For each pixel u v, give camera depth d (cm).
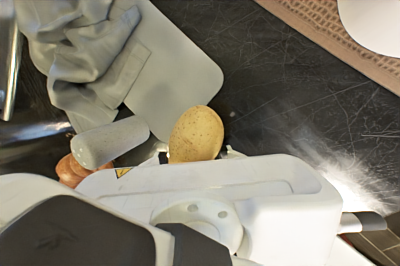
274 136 19.1
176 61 20.6
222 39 18.5
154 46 21.2
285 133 18.6
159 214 9.0
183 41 19.7
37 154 39.1
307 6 15.0
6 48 32.0
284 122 18.3
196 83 20.4
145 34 21.2
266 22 16.6
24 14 23.0
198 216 9.2
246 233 9.5
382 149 15.9
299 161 13.2
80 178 28.7
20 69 32.9
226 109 20.3
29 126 37.2
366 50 14.4
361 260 36.1
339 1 14.0
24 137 39.1
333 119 16.6
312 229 8.7
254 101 18.9
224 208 9.1
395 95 14.7
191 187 11.7
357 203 17.8
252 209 8.5
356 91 15.5
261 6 16.4
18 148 41.3
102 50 21.4
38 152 38.7
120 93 24.6
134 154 27.9
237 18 17.4
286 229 8.7
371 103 15.3
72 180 28.1
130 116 26.1
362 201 17.6
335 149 17.2
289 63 16.8
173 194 11.5
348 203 18.1
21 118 37.4
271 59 17.2
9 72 33.4
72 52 22.3
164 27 20.1
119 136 19.9
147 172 13.9
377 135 15.8
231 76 19.1
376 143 16.0
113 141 19.0
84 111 26.7
